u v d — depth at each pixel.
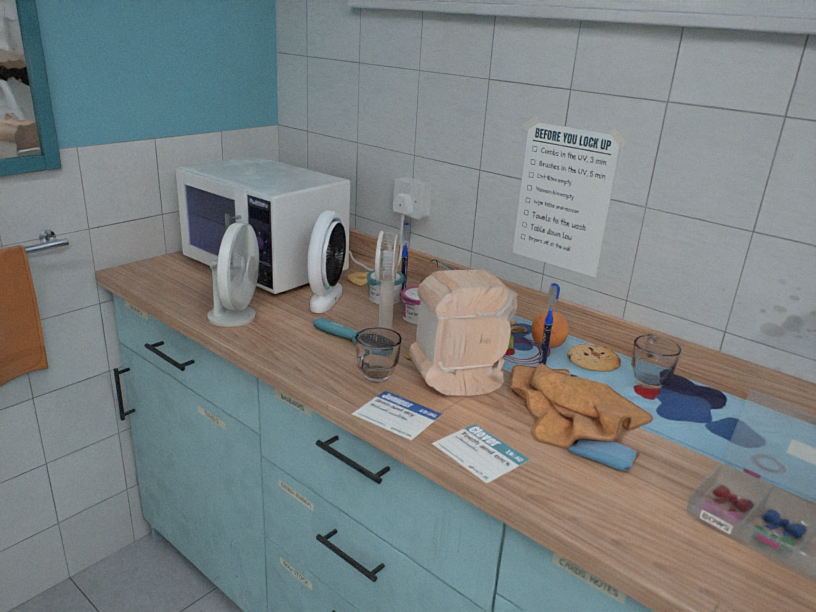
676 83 1.223
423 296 1.195
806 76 1.089
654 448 1.102
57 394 1.733
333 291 1.564
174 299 1.544
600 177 1.369
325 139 1.874
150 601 1.876
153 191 1.757
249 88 1.877
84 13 1.496
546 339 1.307
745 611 0.806
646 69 1.251
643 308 1.390
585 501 0.973
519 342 1.429
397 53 1.624
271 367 1.281
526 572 1.018
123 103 1.625
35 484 1.766
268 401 1.369
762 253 1.208
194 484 1.719
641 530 0.924
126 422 1.918
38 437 1.731
